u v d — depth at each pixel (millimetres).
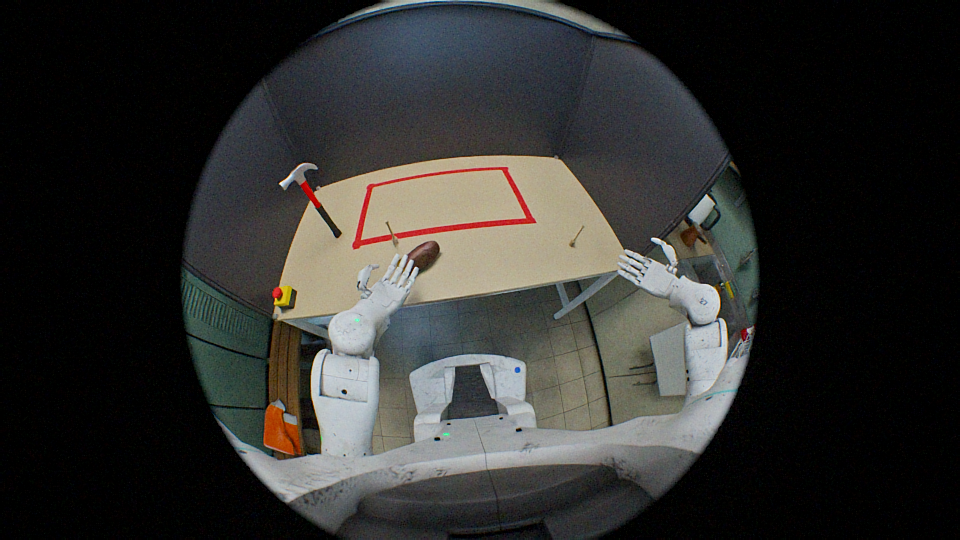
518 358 1194
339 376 205
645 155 422
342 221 703
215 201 224
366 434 190
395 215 708
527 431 134
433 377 806
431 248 570
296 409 614
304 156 638
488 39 379
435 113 668
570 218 719
